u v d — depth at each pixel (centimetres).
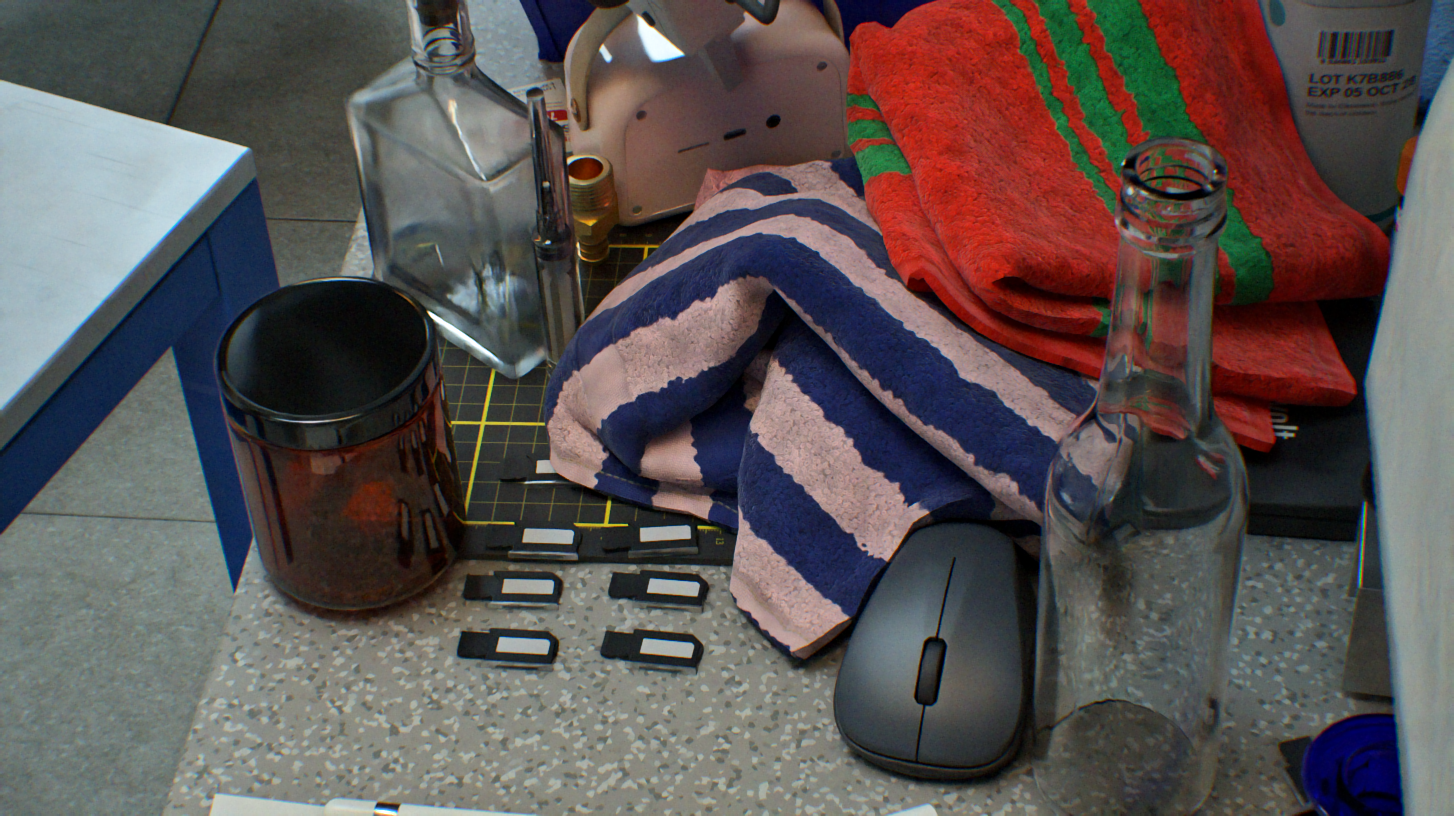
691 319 88.9
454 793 84.7
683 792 84.3
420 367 85.3
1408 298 51.6
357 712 87.4
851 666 84.4
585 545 91.9
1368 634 83.4
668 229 104.1
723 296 88.0
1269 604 88.7
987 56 94.3
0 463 104.5
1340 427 92.4
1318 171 99.0
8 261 110.1
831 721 86.1
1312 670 86.6
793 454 88.7
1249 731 84.9
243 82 266.9
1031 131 93.3
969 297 88.9
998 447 85.0
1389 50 95.3
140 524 222.2
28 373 105.0
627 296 92.9
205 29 274.0
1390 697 85.6
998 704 83.1
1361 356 94.9
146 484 225.6
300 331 86.9
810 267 87.0
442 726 86.8
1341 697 85.7
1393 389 52.7
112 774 202.8
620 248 103.4
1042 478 84.5
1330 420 92.6
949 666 83.5
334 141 259.0
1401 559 50.4
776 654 88.3
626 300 92.3
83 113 117.3
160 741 205.0
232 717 87.5
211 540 220.4
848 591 87.4
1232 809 82.7
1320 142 98.1
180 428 230.5
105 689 209.1
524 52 113.7
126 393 111.4
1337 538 90.6
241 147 114.9
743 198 94.6
